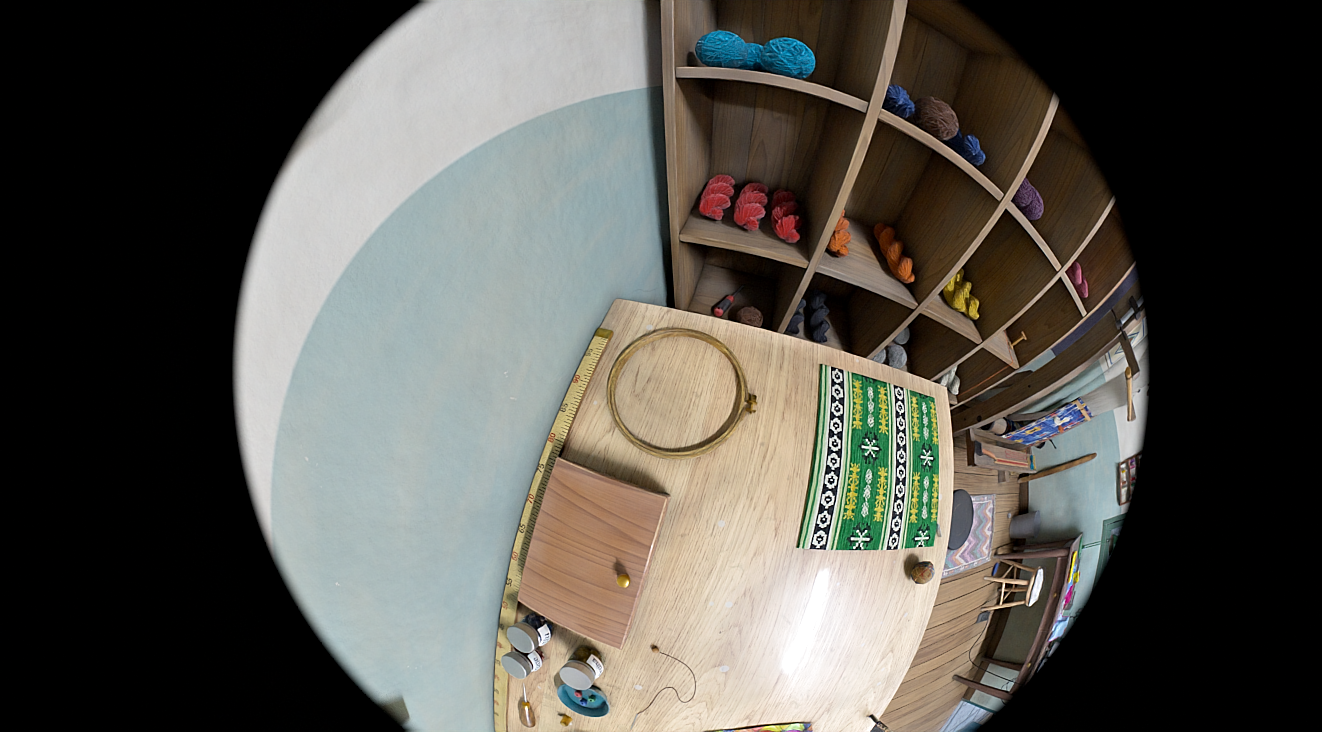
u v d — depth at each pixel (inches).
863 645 7.19
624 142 11.68
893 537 10.44
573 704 5.09
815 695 5.63
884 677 5.09
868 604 8.70
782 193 20.85
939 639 17.39
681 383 15.25
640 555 9.23
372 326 3.06
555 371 13.15
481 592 7.04
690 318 17.39
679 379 15.37
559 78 4.90
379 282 2.97
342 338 2.13
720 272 38.13
